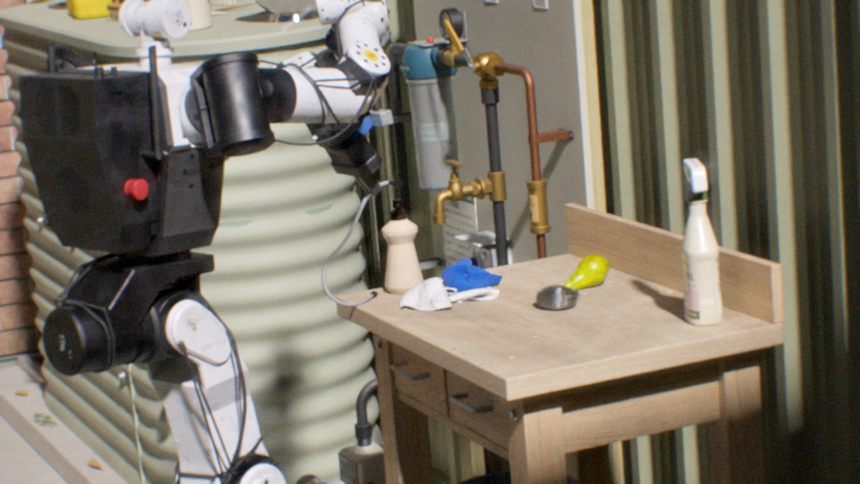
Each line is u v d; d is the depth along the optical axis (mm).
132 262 3529
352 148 3869
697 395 3596
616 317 3687
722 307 3693
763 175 3797
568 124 4277
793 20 3632
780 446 3842
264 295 5040
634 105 4193
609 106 4236
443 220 4408
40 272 6191
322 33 5036
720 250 3679
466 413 3683
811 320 3723
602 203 4286
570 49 4217
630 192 4248
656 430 3574
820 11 3554
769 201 3745
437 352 3608
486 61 4379
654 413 3567
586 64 4222
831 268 3644
